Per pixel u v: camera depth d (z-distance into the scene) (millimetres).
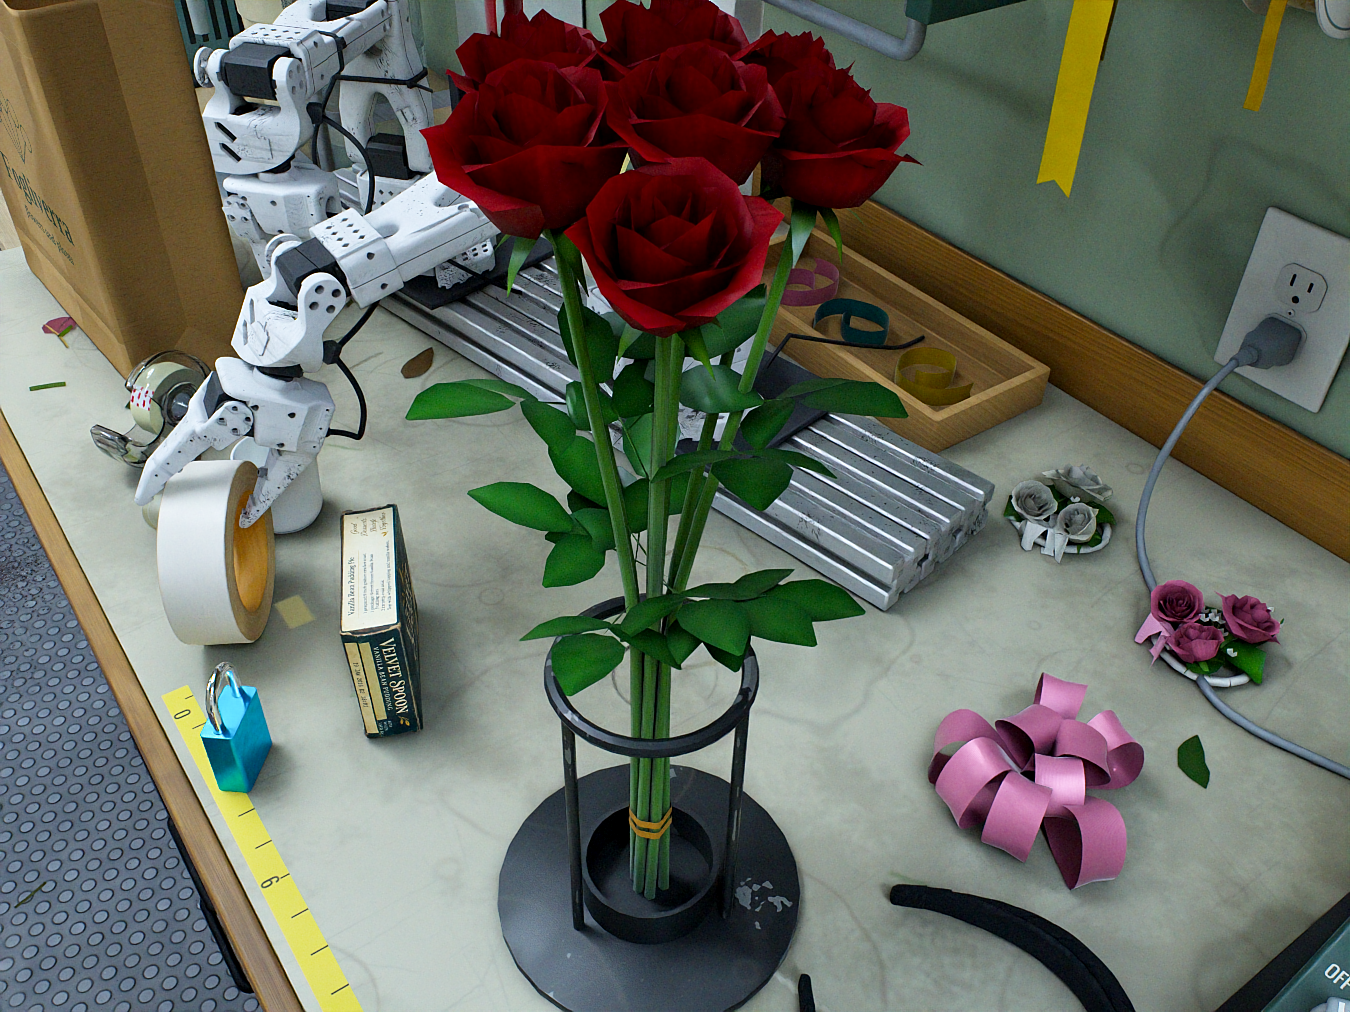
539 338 991
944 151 1047
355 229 686
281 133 772
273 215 798
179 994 1544
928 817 690
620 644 447
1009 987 612
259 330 693
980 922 631
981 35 971
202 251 954
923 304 1069
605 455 443
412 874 654
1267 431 878
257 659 770
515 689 756
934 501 840
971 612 817
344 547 720
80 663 1968
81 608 801
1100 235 946
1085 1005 601
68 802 1763
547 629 467
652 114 355
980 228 1045
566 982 602
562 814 678
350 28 819
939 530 818
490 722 735
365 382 1010
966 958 624
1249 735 742
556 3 1463
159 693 747
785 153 363
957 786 665
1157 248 909
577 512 512
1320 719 753
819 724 740
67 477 905
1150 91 867
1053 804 652
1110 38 878
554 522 504
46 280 1092
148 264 932
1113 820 638
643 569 842
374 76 912
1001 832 650
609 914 612
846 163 366
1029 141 969
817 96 372
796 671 773
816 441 891
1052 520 870
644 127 353
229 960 1239
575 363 446
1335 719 753
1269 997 608
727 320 458
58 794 1773
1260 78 604
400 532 743
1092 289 971
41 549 2173
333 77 936
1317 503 866
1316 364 833
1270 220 823
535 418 428
